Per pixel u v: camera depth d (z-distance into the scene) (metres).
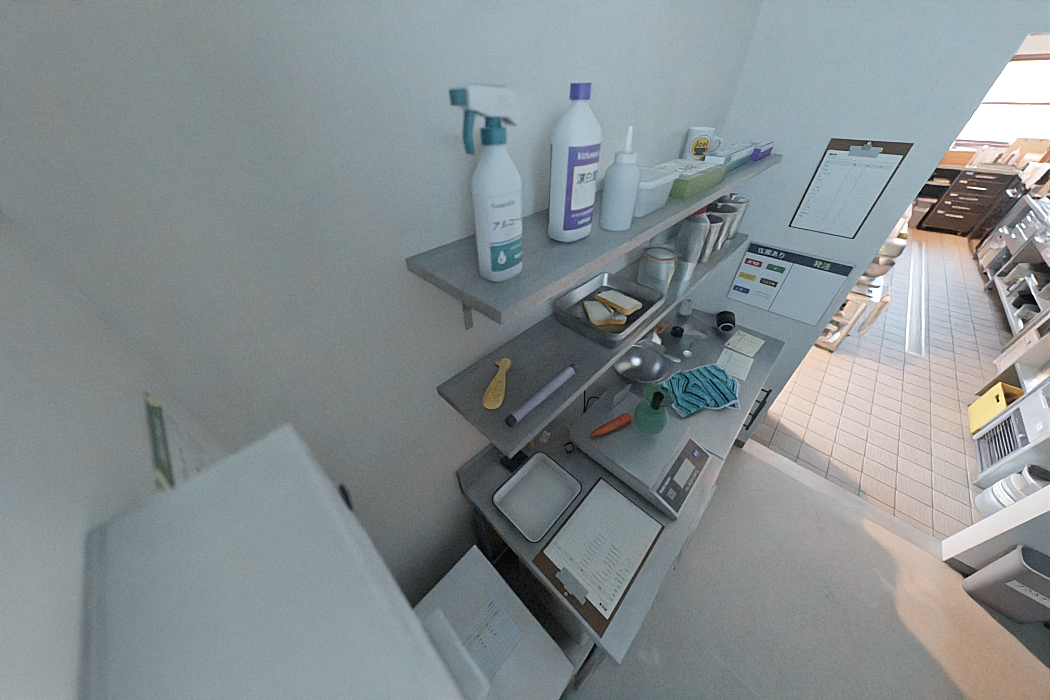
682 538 0.945
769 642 1.384
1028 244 3.284
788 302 1.570
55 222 0.314
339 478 0.702
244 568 0.162
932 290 3.637
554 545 0.933
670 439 1.094
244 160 0.391
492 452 1.110
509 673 0.852
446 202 0.609
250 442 0.534
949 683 1.282
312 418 0.597
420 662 0.135
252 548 0.169
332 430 0.638
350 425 0.664
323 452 0.645
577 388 0.788
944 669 1.313
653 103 0.968
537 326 0.993
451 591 0.992
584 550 0.922
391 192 0.530
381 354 0.647
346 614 0.147
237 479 0.199
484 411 0.737
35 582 0.138
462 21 0.499
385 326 0.626
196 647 0.139
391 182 0.523
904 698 1.253
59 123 0.294
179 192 0.364
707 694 1.269
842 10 1.102
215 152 0.371
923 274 3.933
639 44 0.814
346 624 0.144
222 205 0.393
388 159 0.506
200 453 0.389
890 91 1.107
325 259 0.501
